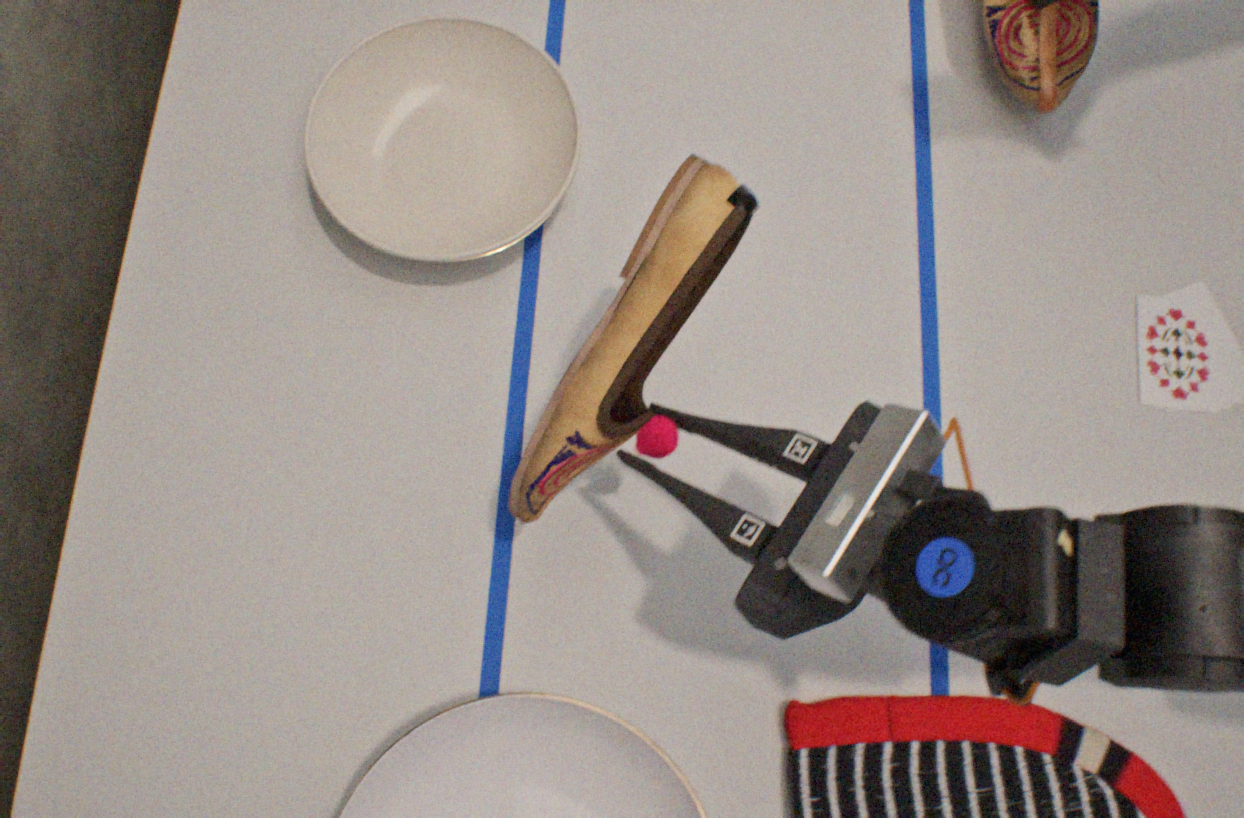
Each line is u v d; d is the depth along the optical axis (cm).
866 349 81.8
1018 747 71.6
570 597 75.1
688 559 76.3
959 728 71.8
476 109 85.0
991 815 70.2
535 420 78.8
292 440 77.5
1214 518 44.2
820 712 71.6
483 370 79.8
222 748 70.9
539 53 81.9
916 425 49.3
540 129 83.5
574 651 74.0
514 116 84.6
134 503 75.6
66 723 70.9
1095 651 42.5
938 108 88.6
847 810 69.8
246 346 79.5
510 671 73.4
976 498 45.9
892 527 45.5
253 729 71.4
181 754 70.7
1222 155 88.7
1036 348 82.5
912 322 82.7
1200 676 42.1
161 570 74.3
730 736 72.8
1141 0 93.1
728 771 72.1
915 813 69.9
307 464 77.0
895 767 70.8
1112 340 83.0
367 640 73.5
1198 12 93.1
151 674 72.1
